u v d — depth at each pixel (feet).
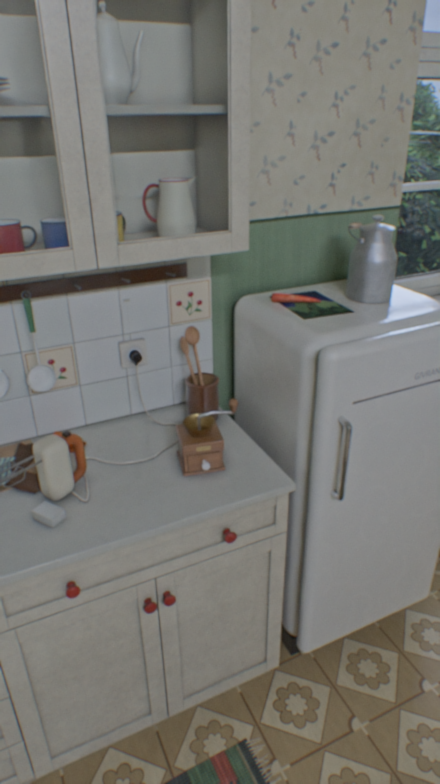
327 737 5.480
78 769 5.248
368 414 4.695
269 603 5.337
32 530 4.236
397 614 6.818
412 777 5.136
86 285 5.034
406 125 5.884
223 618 5.164
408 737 5.467
